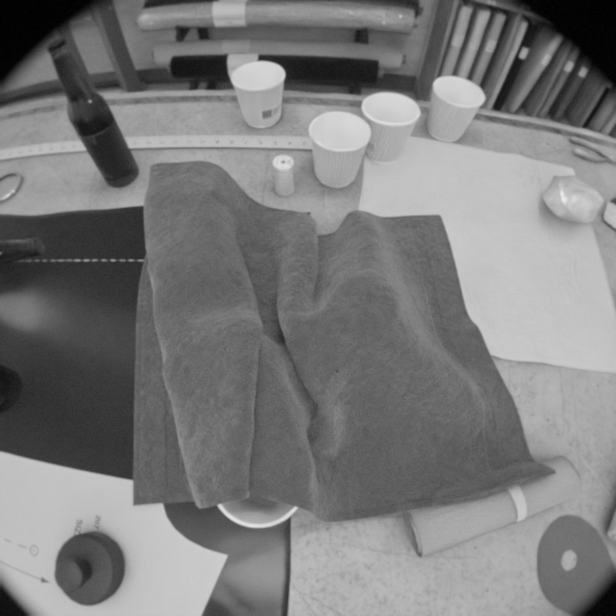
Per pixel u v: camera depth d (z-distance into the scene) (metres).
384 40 1.815
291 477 0.294
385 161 0.553
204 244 0.391
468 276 0.479
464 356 0.426
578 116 1.804
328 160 0.487
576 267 0.489
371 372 0.374
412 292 0.445
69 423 0.393
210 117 0.611
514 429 0.393
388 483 0.369
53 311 0.452
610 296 0.470
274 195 0.534
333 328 0.354
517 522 0.356
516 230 0.514
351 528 0.356
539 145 0.600
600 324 0.452
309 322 0.358
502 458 0.379
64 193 0.539
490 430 0.391
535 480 0.340
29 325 0.443
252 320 0.354
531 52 1.627
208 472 0.288
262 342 0.352
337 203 0.528
